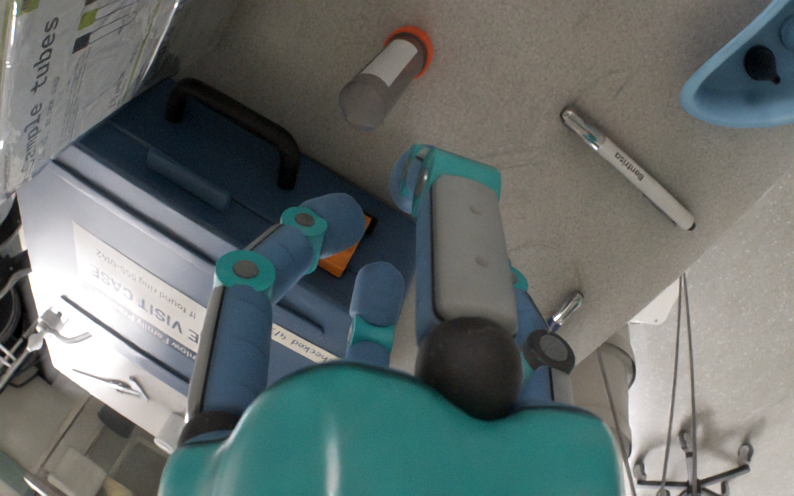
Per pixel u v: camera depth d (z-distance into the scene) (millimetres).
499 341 65
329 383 57
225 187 343
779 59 246
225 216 328
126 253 365
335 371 59
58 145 238
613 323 424
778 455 1584
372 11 317
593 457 61
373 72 255
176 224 324
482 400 63
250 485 54
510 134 346
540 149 346
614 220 362
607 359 797
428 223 85
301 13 331
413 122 363
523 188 370
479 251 78
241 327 98
